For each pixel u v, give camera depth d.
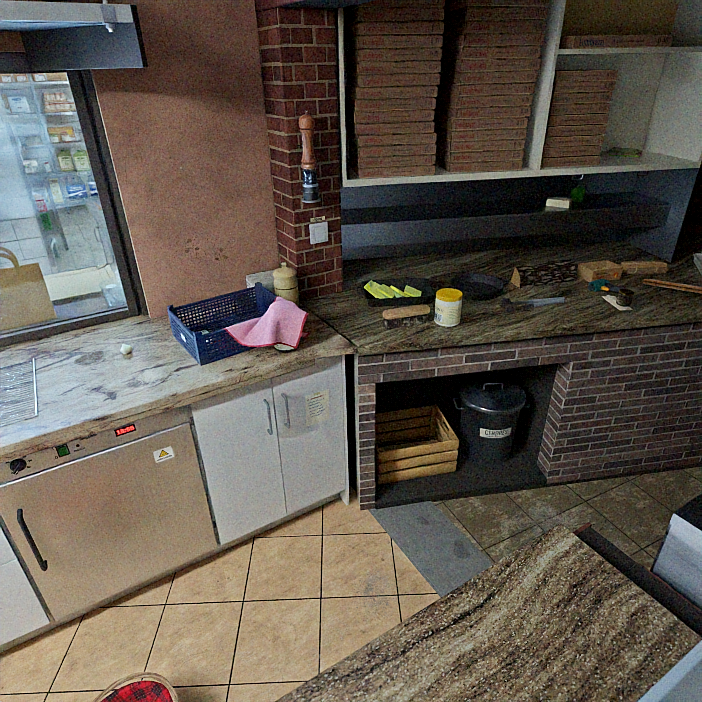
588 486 2.450
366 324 2.041
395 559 2.114
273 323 1.767
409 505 2.367
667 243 2.579
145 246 2.013
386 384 2.668
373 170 2.144
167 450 1.735
